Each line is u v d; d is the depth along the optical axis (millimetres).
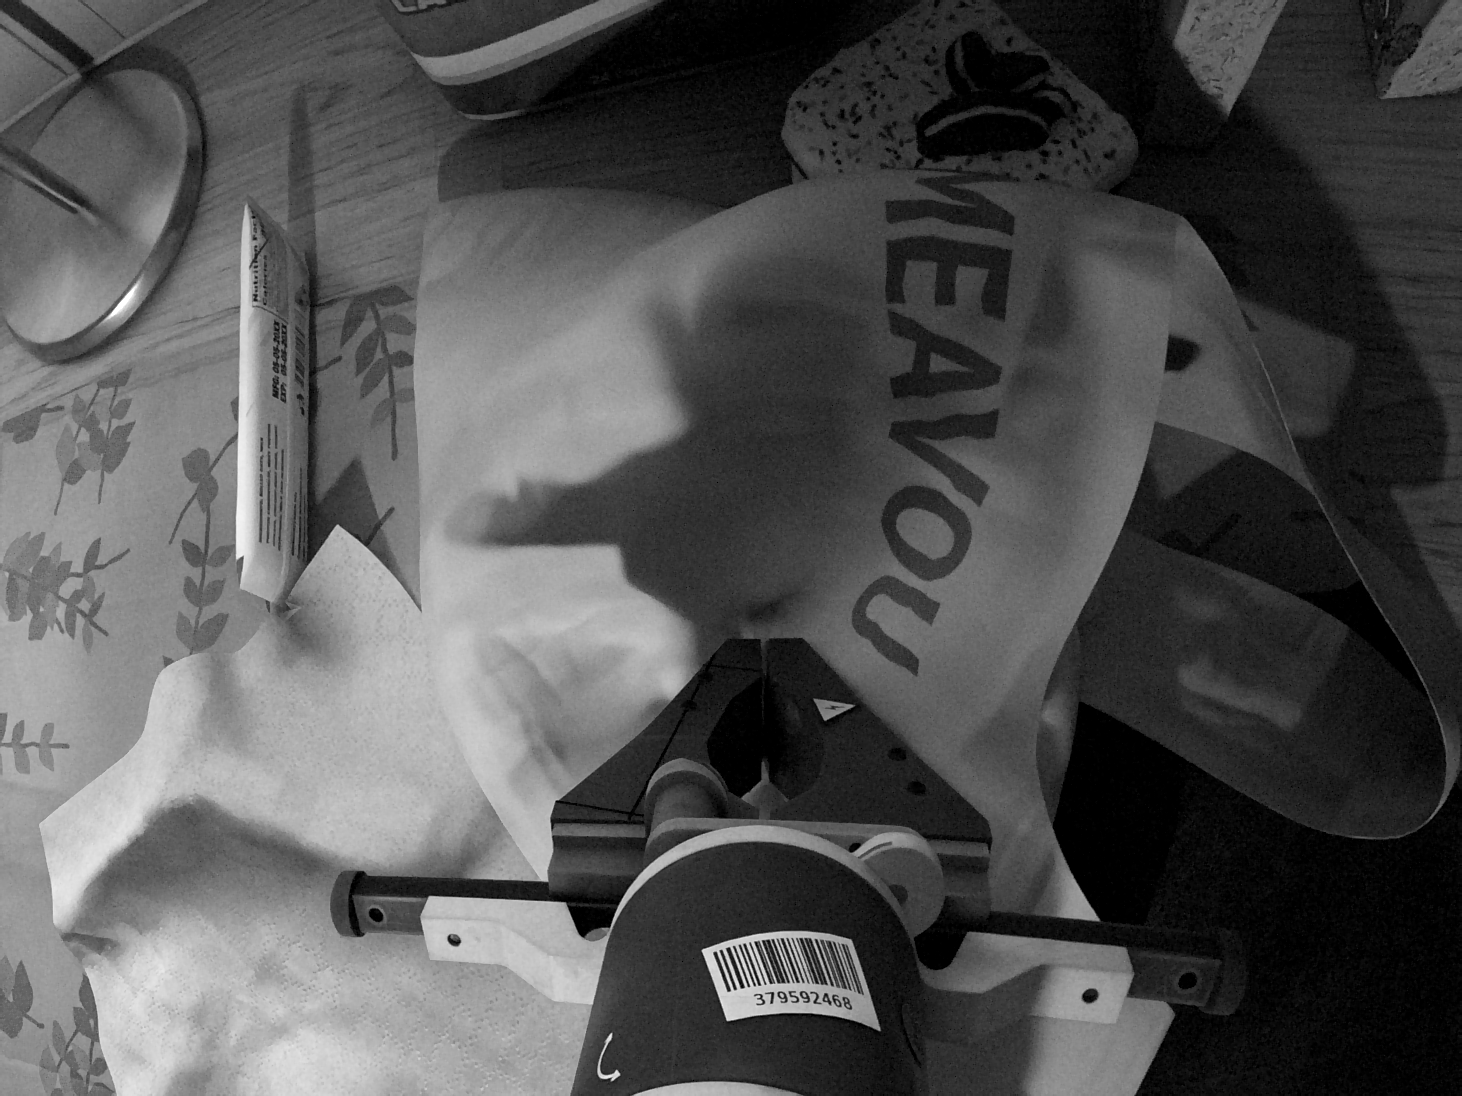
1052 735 132
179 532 366
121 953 417
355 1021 346
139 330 365
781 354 146
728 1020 100
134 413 372
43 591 421
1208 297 96
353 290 300
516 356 191
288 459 303
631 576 197
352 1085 339
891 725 166
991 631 132
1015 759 137
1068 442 108
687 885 122
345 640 325
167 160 327
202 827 352
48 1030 458
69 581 410
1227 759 137
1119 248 87
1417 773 103
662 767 147
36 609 426
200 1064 384
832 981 99
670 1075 100
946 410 128
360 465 311
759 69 196
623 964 125
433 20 207
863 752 147
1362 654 113
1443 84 77
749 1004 100
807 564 176
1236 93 104
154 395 364
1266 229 119
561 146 242
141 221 340
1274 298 123
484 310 218
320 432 319
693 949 112
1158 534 160
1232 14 89
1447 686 87
